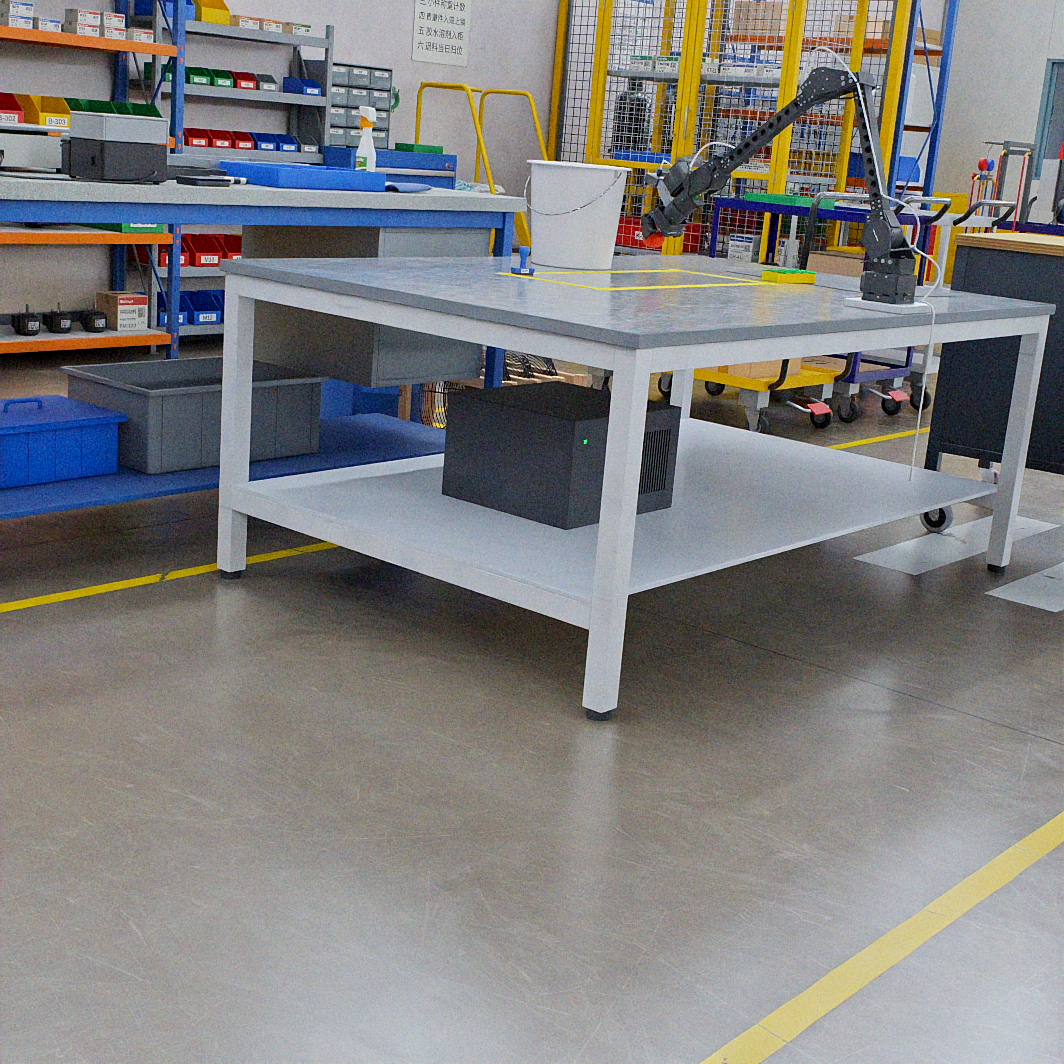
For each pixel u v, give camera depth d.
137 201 3.510
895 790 2.755
